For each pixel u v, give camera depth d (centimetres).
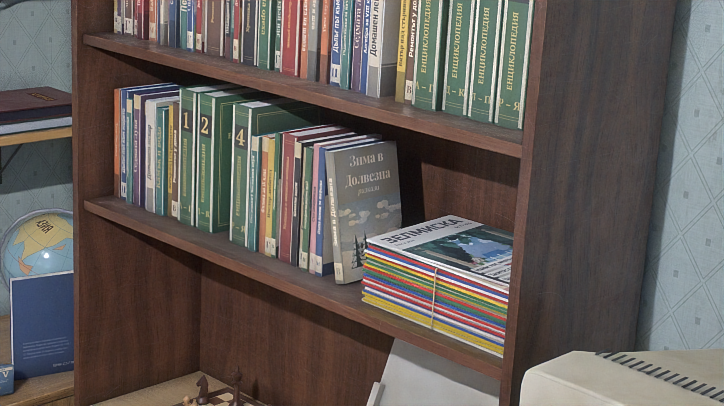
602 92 170.1
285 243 210.3
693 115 181.3
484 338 178.4
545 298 171.9
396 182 208.5
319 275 205.1
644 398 144.2
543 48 158.5
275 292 248.7
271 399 254.9
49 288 254.8
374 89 189.2
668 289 188.8
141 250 251.9
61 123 268.2
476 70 176.2
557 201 168.5
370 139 207.7
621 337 188.7
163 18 222.4
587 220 174.8
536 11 158.1
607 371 151.0
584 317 180.1
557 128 164.7
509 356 170.2
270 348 252.5
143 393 258.3
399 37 185.0
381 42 187.0
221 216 224.1
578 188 171.4
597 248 178.3
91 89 234.8
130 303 253.0
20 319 253.4
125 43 223.1
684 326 187.9
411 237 193.6
